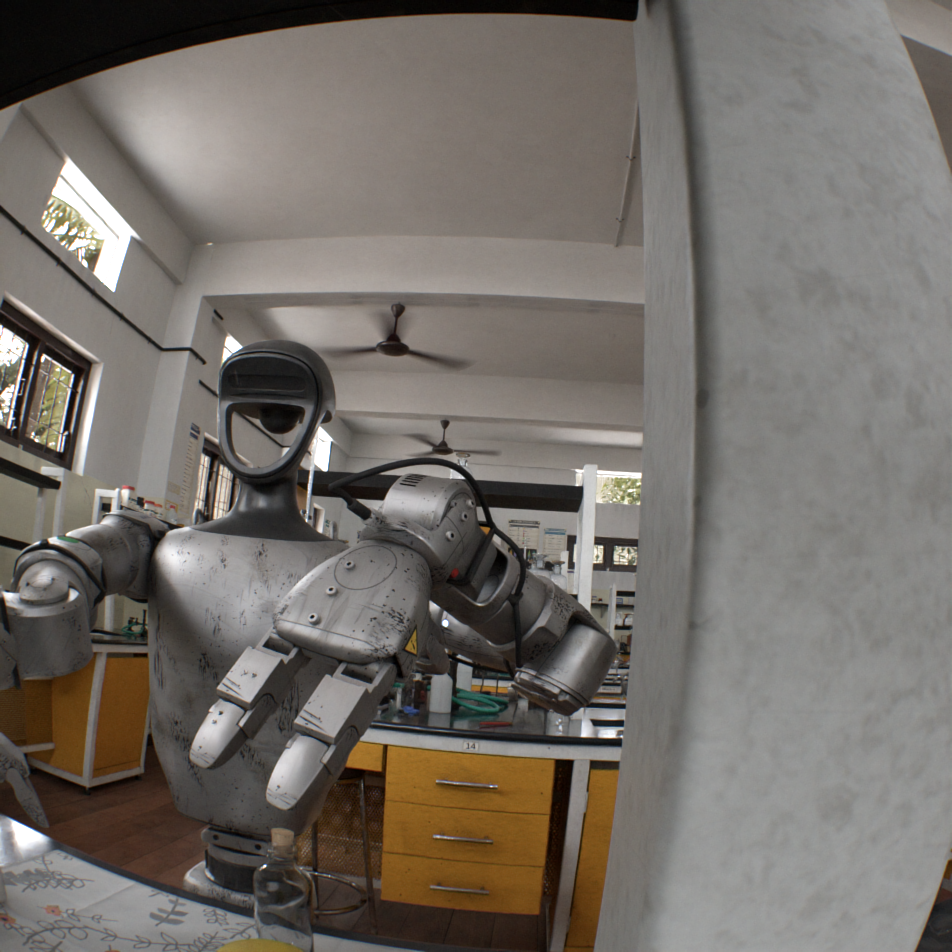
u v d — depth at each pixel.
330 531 0.695
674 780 0.064
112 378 4.193
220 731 0.354
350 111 3.491
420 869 1.678
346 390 7.689
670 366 0.082
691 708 0.064
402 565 0.420
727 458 0.066
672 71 0.076
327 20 0.098
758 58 0.072
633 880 0.072
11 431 3.309
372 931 1.754
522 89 3.268
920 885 0.058
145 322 4.541
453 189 4.267
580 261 4.769
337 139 3.753
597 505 9.993
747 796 0.062
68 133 3.070
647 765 0.076
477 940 2.000
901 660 0.063
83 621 0.383
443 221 4.662
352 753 1.751
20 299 3.076
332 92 3.318
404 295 4.841
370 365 7.542
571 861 1.718
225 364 0.672
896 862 0.059
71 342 3.705
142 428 4.661
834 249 0.069
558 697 0.542
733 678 0.064
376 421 9.646
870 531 0.065
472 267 4.801
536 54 2.986
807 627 0.064
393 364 7.477
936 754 0.061
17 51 0.087
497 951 0.446
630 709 0.095
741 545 0.065
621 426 7.507
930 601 0.063
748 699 0.063
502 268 4.787
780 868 0.061
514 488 2.314
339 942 0.431
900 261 0.068
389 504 0.462
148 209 4.218
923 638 0.063
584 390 7.544
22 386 3.397
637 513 9.940
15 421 3.360
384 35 2.877
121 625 4.423
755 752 0.063
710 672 0.064
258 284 4.879
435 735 1.748
